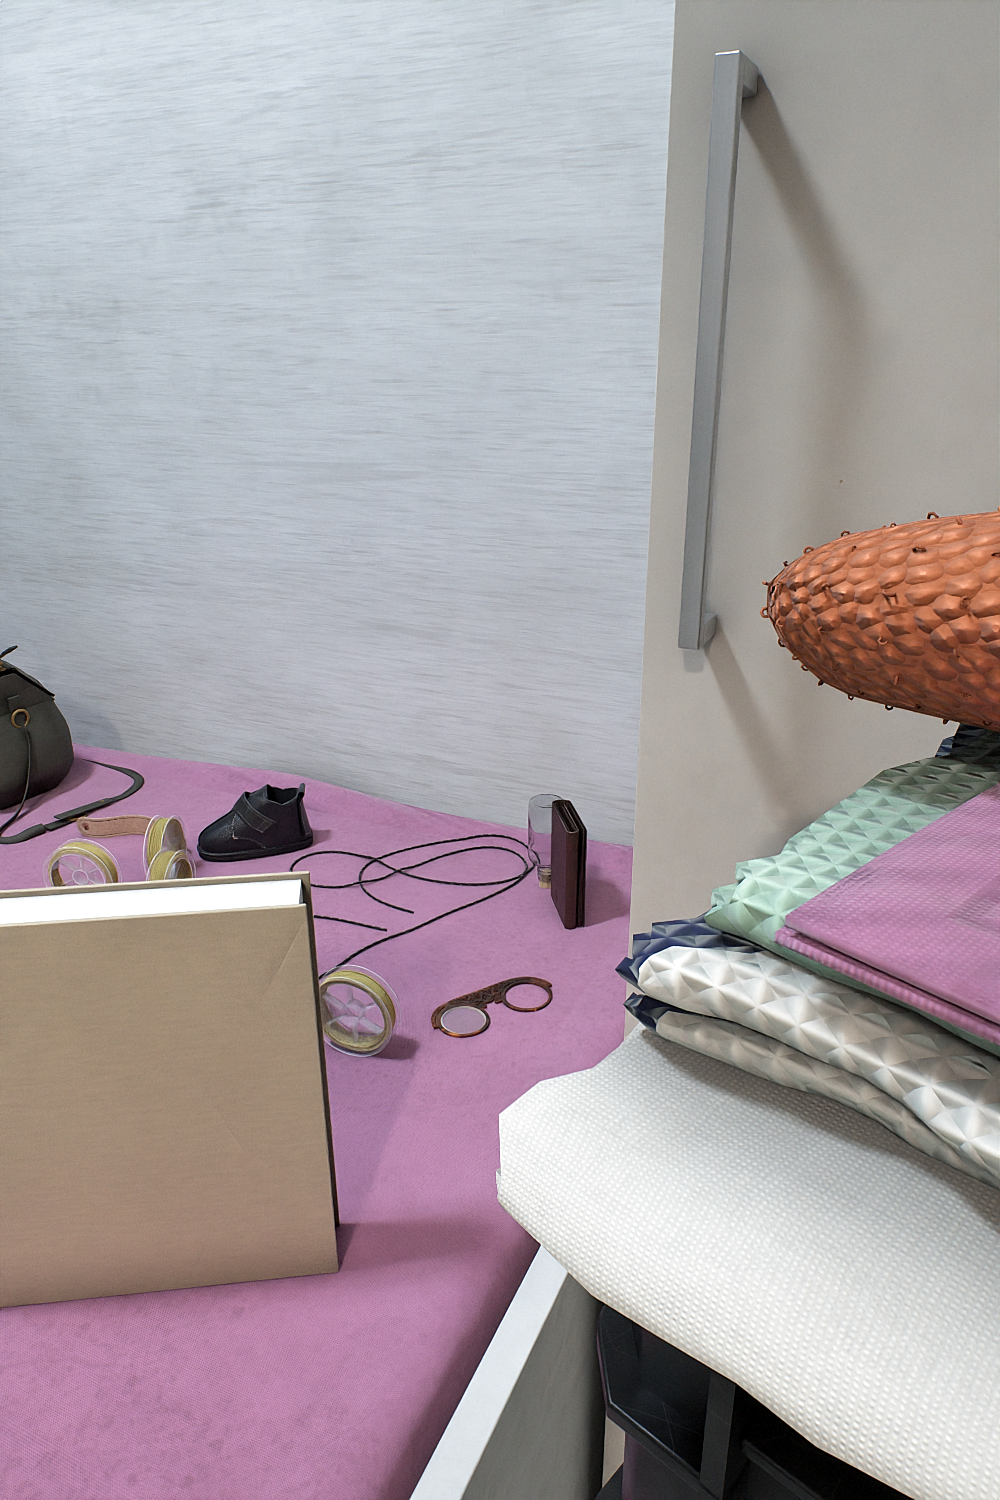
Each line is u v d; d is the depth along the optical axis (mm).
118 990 563
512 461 1161
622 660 1189
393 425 1208
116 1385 591
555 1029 887
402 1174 737
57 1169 604
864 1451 135
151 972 562
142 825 1234
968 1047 160
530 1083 822
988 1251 151
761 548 514
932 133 426
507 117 1036
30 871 1157
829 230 454
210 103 1164
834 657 216
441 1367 609
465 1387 628
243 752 1490
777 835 564
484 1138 768
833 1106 183
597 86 991
